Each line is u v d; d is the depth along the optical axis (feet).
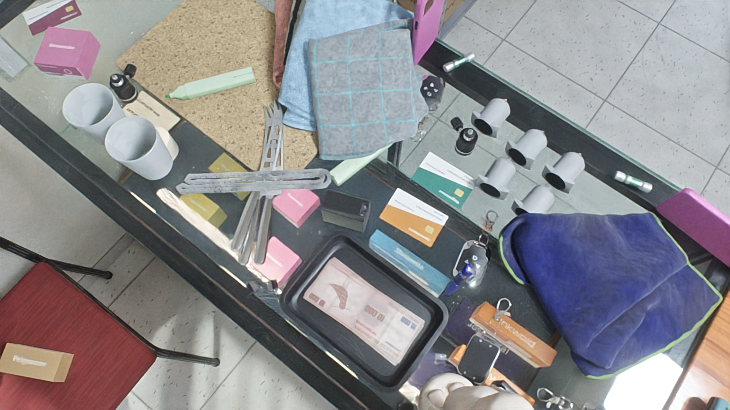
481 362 2.129
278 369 5.128
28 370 3.557
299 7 2.558
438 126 6.083
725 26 6.603
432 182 2.456
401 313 2.226
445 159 5.935
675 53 6.456
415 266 3.037
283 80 2.495
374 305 2.237
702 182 5.848
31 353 3.596
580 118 6.128
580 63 6.398
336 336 2.203
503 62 6.399
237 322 2.254
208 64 2.667
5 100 2.719
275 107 2.563
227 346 5.203
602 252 2.262
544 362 2.885
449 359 3.050
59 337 3.779
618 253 2.260
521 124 2.622
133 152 2.423
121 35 3.790
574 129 2.591
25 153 3.714
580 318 2.132
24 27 3.144
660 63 6.403
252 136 2.524
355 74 2.427
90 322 3.817
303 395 5.045
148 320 5.289
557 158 5.945
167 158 2.393
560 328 2.156
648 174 2.507
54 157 2.526
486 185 2.441
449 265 4.343
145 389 5.058
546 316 4.199
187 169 4.640
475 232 4.413
